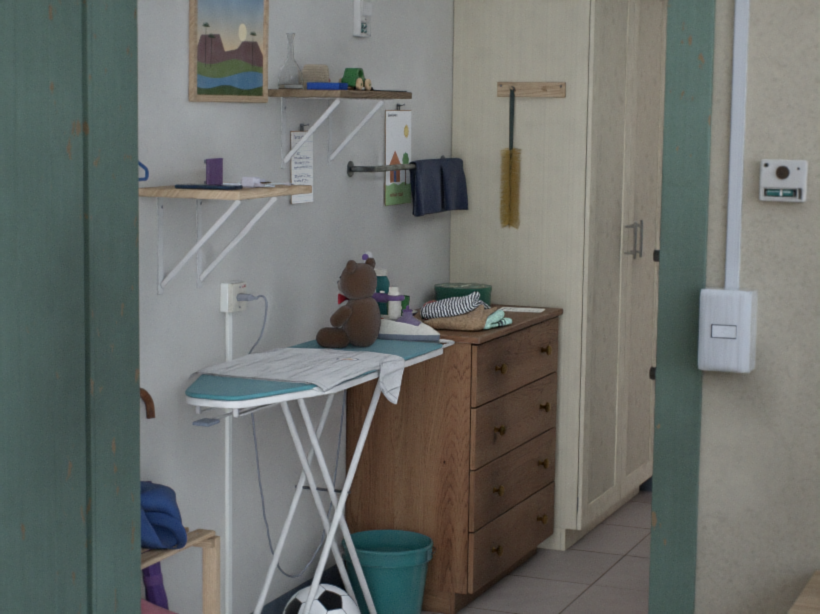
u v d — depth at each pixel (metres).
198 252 4.283
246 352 4.564
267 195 4.035
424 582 4.960
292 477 4.871
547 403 5.580
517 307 5.738
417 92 5.568
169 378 4.195
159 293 4.119
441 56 5.745
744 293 2.463
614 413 6.185
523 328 5.396
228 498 4.497
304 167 4.809
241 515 4.593
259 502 4.688
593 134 5.698
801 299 2.482
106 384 3.005
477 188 5.855
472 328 5.102
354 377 4.188
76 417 2.891
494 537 5.245
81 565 2.933
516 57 5.751
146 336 4.083
